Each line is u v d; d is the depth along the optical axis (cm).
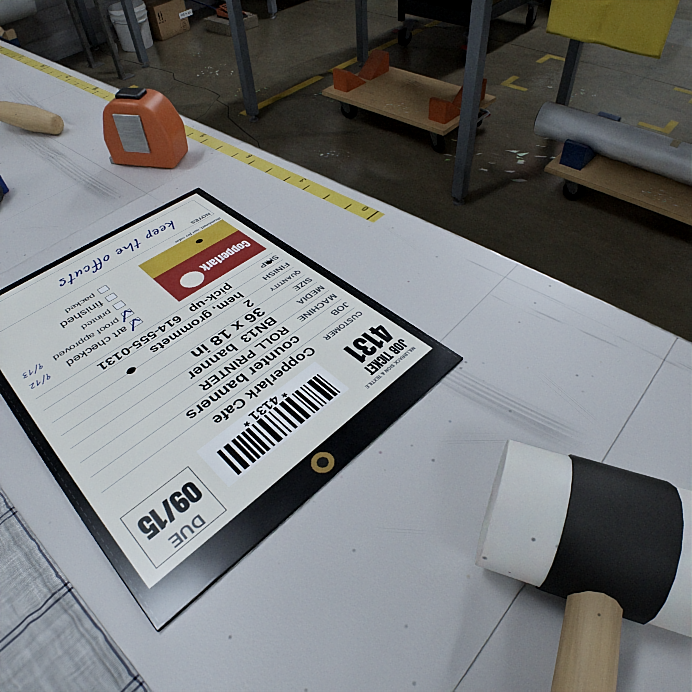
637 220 183.1
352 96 230.1
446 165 212.3
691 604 19.6
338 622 24.1
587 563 20.5
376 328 36.0
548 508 21.3
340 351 34.8
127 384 33.8
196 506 28.0
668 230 178.7
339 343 35.2
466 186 188.3
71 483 29.2
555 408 31.3
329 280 39.5
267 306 37.9
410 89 232.3
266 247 42.5
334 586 25.2
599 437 29.9
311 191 47.9
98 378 34.2
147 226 45.3
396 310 37.4
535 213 188.2
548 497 21.5
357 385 32.9
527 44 297.6
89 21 316.6
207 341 35.9
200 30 340.6
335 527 27.2
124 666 23.1
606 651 19.5
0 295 40.3
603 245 174.8
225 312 37.7
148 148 50.2
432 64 282.6
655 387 31.9
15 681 22.7
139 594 25.1
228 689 22.5
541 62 279.1
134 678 22.7
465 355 34.4
